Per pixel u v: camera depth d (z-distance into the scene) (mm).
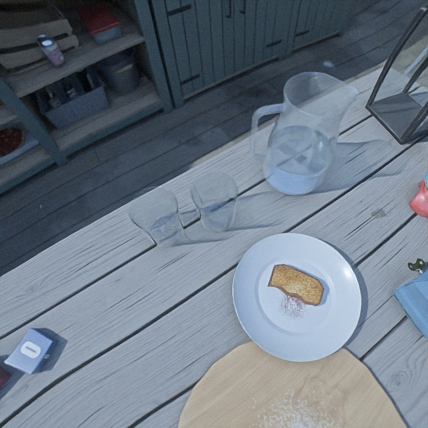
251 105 1692
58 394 380
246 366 382
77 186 1467
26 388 387
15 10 1361
